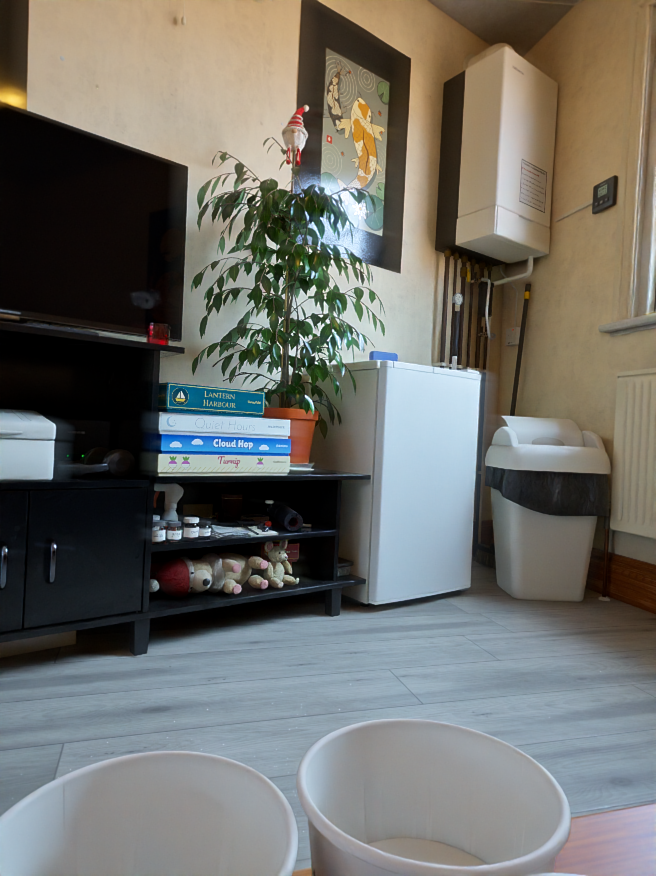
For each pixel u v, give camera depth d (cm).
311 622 180.6
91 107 181.9
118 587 145.0
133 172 168.1
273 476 170.3
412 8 262.9
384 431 192.1
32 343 146.9
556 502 213.7
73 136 158.2
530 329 286.7
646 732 121.9
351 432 204.6
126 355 162.2
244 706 124.0
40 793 18.3
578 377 253.4
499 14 275.2
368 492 196.5
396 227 261.0
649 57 226.3
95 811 19.6
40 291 154.4
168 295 175.5
